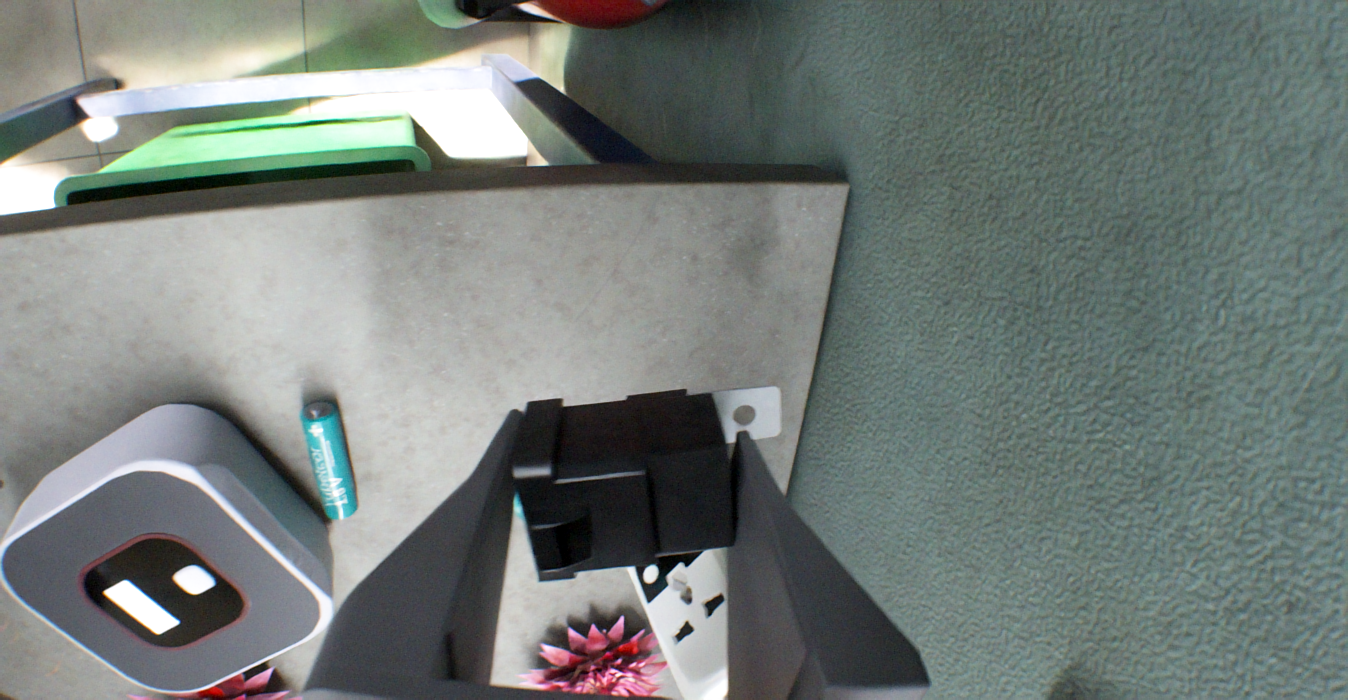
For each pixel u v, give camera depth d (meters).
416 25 0.887
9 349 0.179
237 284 0.205
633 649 0.350
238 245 0.199
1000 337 0.216
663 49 0.465
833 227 0.284
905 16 0.235
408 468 0.265
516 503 0.277
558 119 0.495
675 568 0.290
